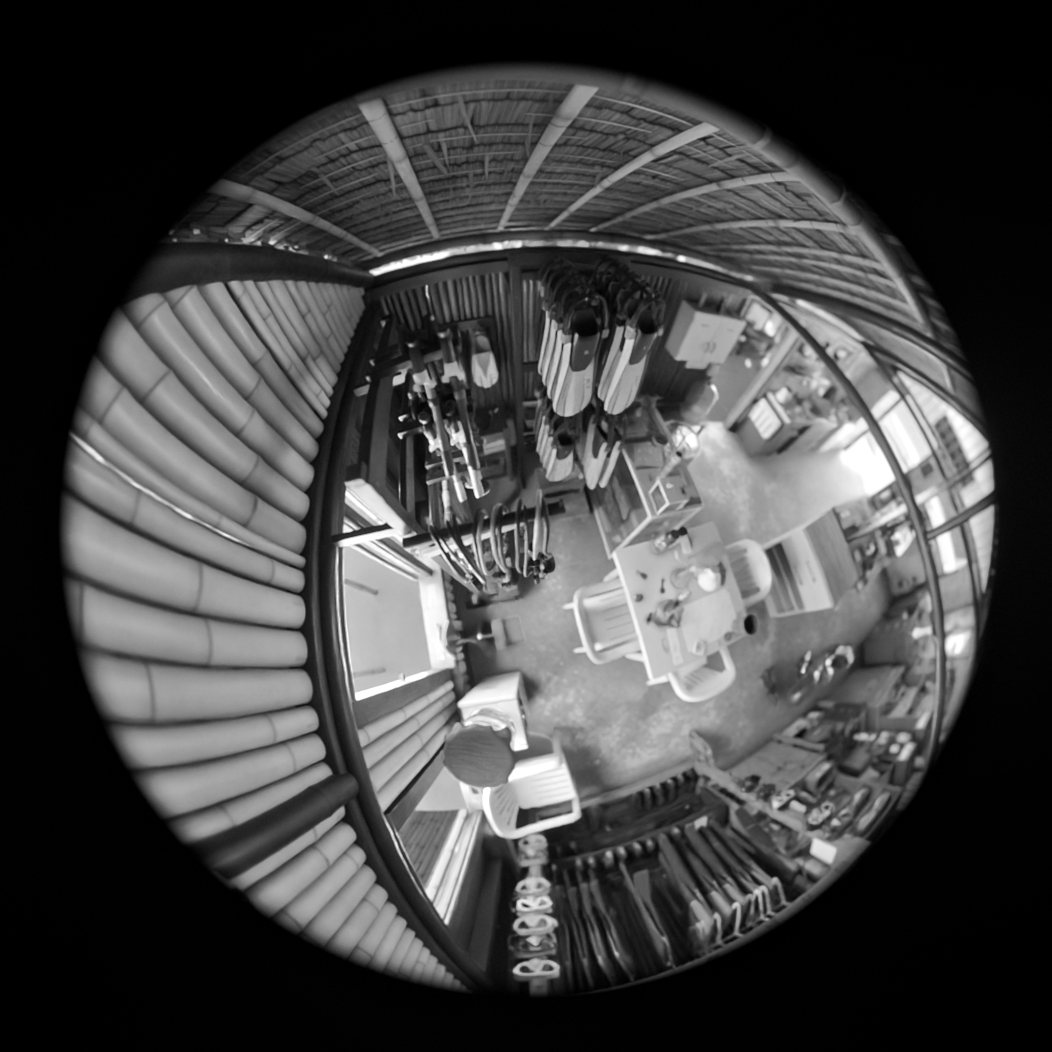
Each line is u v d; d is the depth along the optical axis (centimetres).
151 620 15.2
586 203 69.6
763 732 189.9
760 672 215.4
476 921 48.9
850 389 86.9
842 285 58.4
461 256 107.7
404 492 73.7
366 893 23.3
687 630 169.2
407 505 72.8
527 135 23.4
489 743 89.5
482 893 73.0
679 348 171.9
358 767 47.7
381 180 32.3
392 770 66.0
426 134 17.7
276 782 27.3
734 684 213.7
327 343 77.0
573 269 79.2
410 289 117.2
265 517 48.4
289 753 33.7
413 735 93.0
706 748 176.1
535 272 122.4
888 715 93.6
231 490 37.9
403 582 252.6
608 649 232.3
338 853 26.6
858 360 172.5
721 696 210.5
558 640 235.7
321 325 71.7
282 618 48.4
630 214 73.2
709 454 307.1
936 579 42.7
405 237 87.0
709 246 97.9
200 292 18.4
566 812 169.5
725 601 175.2
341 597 71.7
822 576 160.0
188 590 24.2
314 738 43.8
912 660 112.8
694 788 169.8
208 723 19.8
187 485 26.7
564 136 23.3
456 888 53.8
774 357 204.0
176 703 14.6
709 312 141.0
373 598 246.4
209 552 30.9
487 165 36.0
